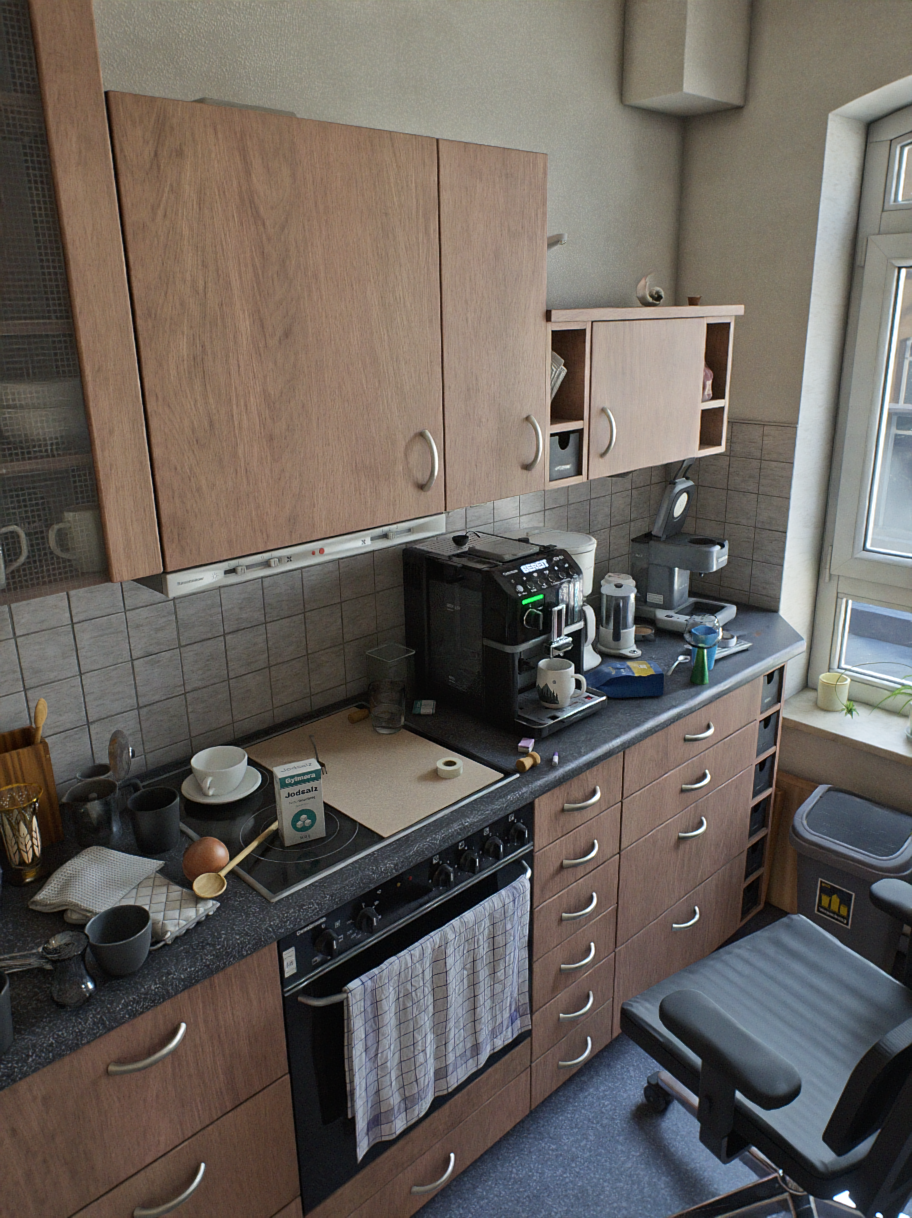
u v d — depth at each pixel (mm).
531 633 1947
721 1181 2002
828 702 2800
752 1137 1554
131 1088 1295
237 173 1363
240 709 1976
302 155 1430
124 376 1312
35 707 1664
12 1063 1143
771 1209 1817
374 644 2204
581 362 2020
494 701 1994
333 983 1533
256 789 1771
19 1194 1207
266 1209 1538
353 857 1544
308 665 2080
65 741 1718
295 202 1439
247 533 1508
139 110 1248
